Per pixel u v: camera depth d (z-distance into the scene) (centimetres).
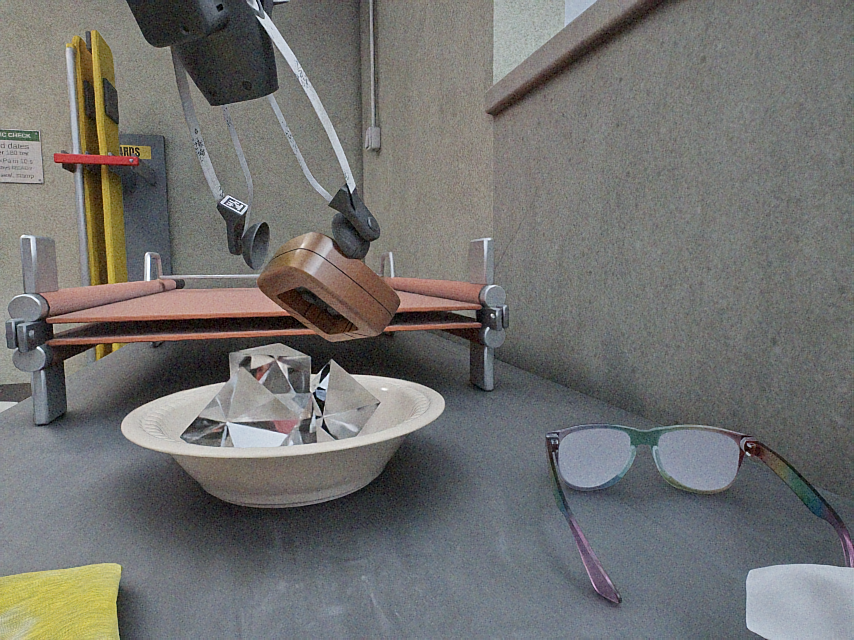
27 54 207.7
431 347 111.5
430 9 140.7
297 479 35.3
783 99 46.3
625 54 66.2
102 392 73.3
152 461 46.8
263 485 35.3
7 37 205.5
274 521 35.5
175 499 39.0
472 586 28.1
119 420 59.6
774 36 46.9
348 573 29.4
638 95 64.1
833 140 42.4
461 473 43.4
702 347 56.0
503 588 27.9
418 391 47.8
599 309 73.3
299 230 241.4
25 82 208.4
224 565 30.3
